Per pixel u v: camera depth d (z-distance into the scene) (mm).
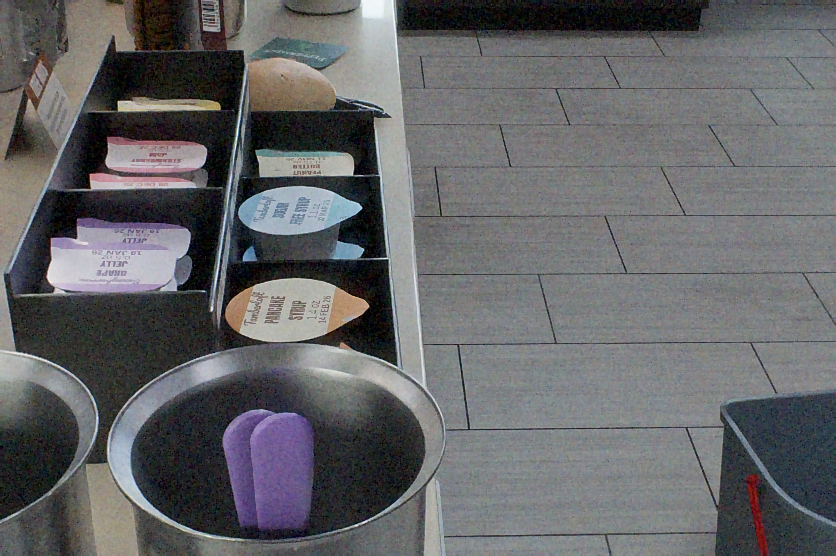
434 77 3903
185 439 458
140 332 605
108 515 606
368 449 471
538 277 2801
